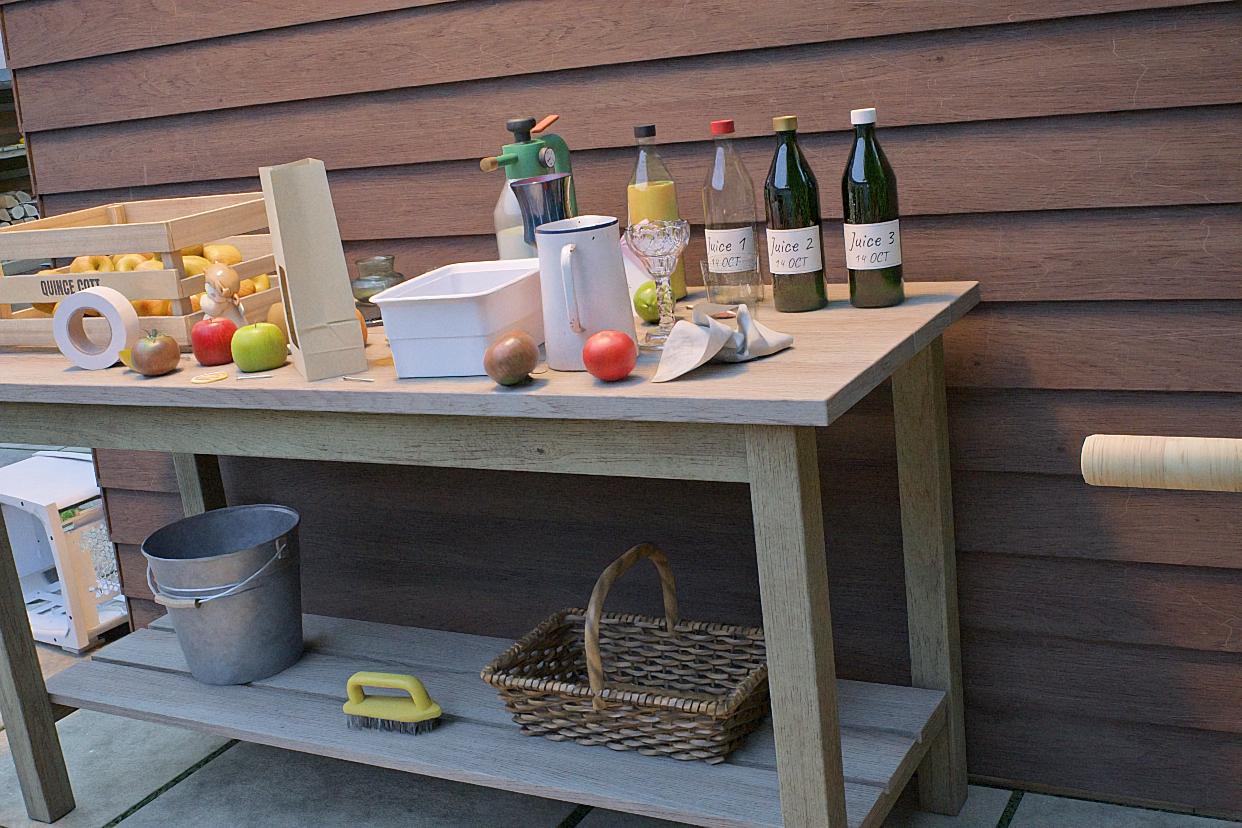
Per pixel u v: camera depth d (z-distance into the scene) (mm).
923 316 1781
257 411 1910
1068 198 1893
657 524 2360
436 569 2624
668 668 2148
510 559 2535
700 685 2123
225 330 2008
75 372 2100
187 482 2728
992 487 2068
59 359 2223
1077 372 1954
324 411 1851
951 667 2068
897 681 2228
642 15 2114
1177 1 1756
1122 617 2024
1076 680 2086
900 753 1897
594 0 2147
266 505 2510
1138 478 744
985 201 1948
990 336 2003
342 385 1794
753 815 1793
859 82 1988
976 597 2125
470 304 1716
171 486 2910
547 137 2124
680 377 1623
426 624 2676
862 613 2223
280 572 2352
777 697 1629
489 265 1937
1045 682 2110
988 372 2015
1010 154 1917
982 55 1898
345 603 2766
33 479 3263
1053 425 1996
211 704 2303
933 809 2142
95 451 3004
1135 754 2075
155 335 1996
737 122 2090
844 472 2176
